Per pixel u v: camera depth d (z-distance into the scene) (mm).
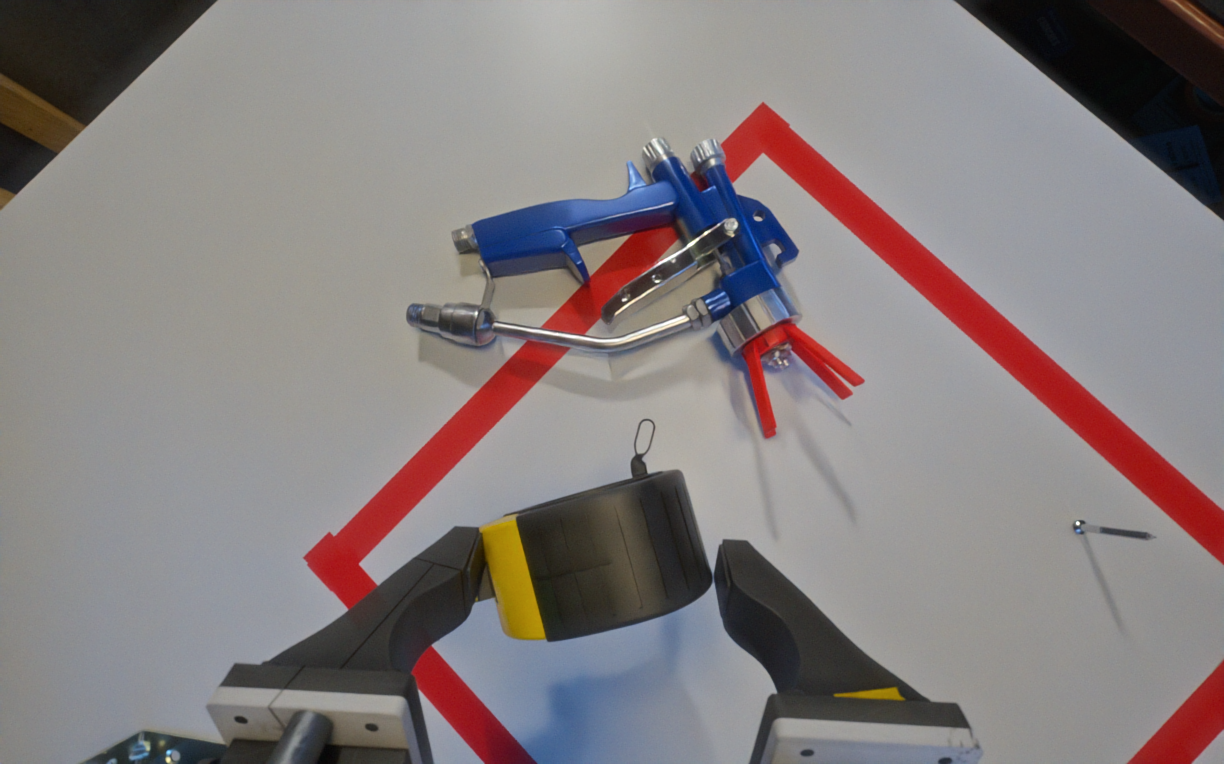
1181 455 313
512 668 327
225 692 126
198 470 349
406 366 346
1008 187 331
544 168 351
